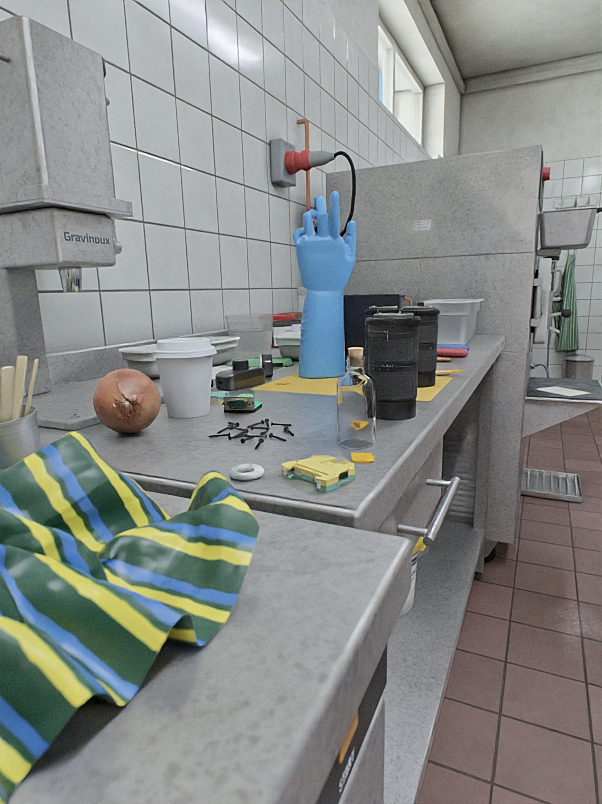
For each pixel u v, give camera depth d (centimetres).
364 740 32.3
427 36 342.5
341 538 33.2
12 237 67.5
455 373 95.7
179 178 125.1
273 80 162.5
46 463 29.5
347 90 219.5
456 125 462.4
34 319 77.7
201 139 131.8
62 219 64.8
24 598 21.3
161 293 122.0
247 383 86.8
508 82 449.9
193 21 125.7
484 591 177.8
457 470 188.1
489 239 168.0
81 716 19.6
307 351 93.4
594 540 211.1
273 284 171.7
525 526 225.0
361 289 189.8
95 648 21.1
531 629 157.5
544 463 303.8
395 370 61.1
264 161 161.0
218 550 27.8
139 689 20.9
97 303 104.8
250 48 149.4
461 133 477.4
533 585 180.6
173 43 119.8
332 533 33.9
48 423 63.1
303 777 18.3
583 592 175.7
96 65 67.5
